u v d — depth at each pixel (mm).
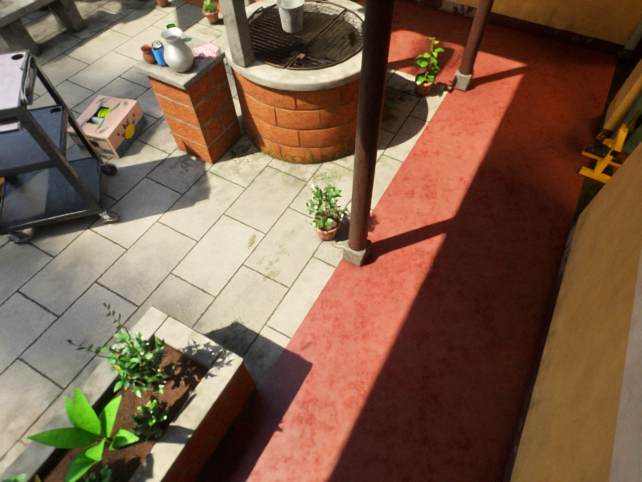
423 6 4919
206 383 1905
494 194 3245
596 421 1491
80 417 1567
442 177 3343
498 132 3661
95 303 2671
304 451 2196
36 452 1739
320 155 3340
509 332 2592
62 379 2397
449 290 2755
